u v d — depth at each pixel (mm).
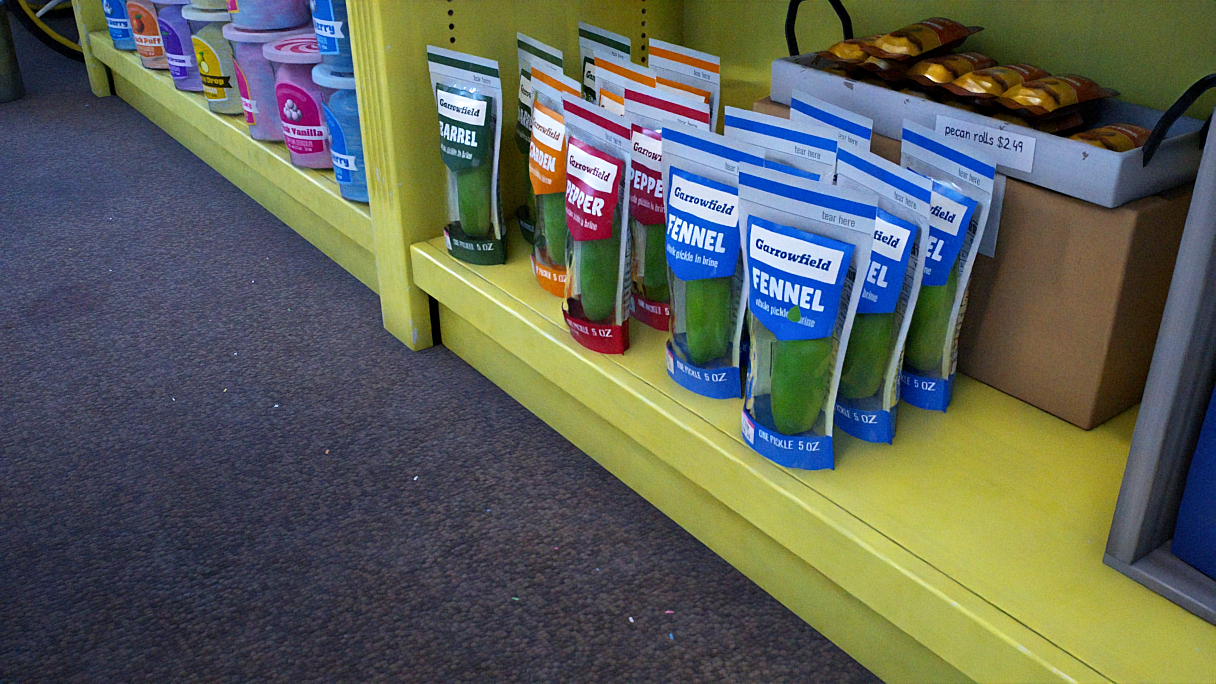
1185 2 767
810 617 776
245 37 1331
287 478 948
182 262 1372
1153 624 604
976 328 831
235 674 742
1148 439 600
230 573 836
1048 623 605
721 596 808
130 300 1273
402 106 1042
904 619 657
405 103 1043
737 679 734
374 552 857
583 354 889
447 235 1061
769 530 743
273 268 1353
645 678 735
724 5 1144
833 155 770
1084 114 829
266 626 783
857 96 863
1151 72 800
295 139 1291
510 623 784
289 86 1256
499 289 1004
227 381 1101
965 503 705
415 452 983
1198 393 598
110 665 750
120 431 1018
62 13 2765
